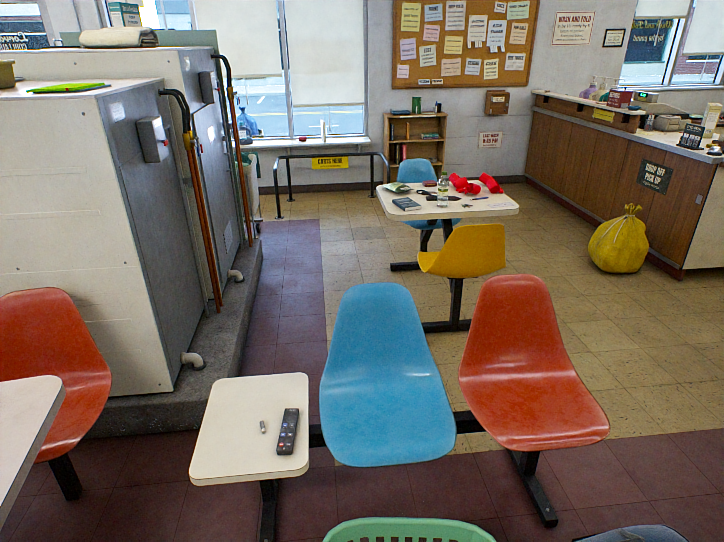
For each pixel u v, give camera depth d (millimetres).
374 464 1413
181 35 2987
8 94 1535
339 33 4761
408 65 4909
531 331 1774
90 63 2174
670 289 3222
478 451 1984
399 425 1543
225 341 2431
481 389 1691
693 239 3172
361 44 4829
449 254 2348
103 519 1728
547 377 1746
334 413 1588
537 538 1634
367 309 1692
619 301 3088
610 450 1976
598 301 3092
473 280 3392
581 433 1483
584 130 4315
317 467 1923
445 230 2785
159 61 2200
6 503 996
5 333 1678
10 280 1748
